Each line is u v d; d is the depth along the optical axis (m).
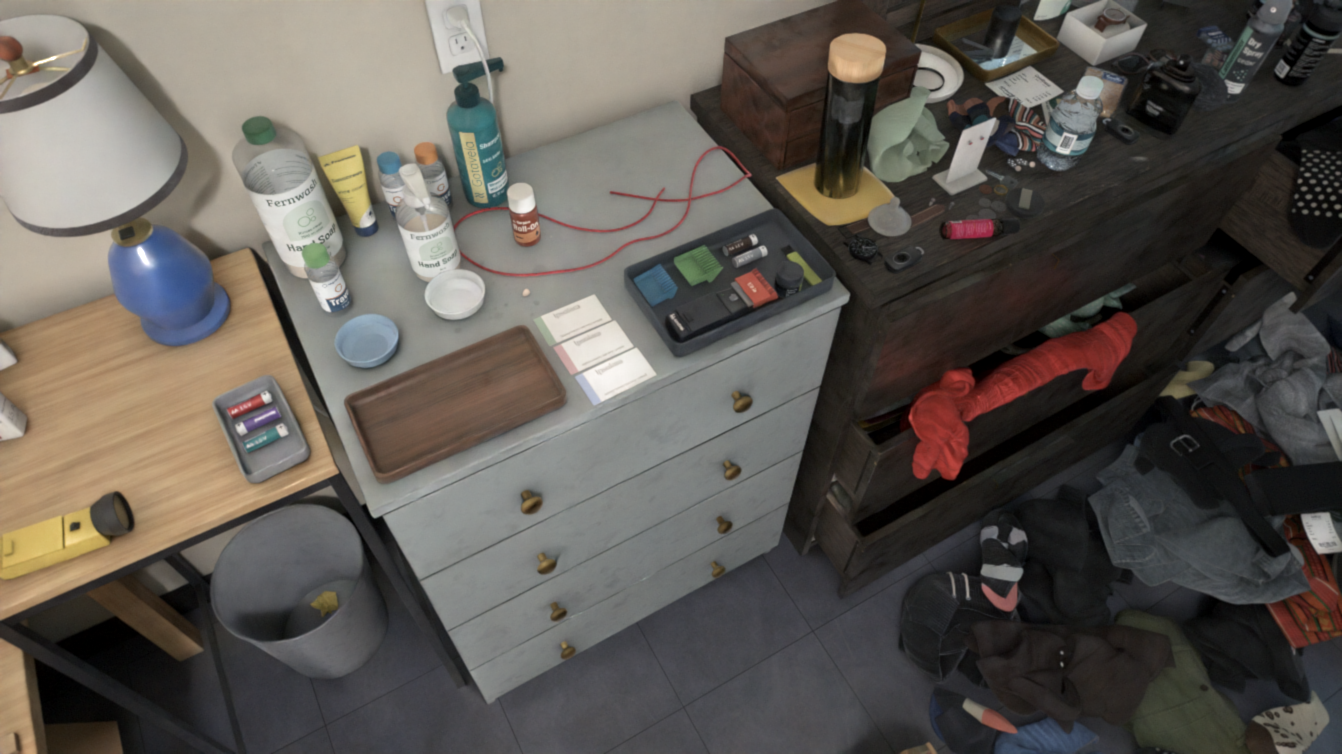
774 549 1.894
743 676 1.734
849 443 1.531
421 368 1.079
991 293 1.329
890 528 1.621
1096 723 1.693
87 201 0.883
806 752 1.653
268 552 1.663
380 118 1.196
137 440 1.035
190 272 1.063
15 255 1.079
